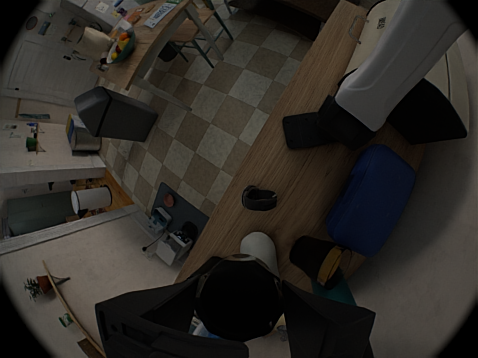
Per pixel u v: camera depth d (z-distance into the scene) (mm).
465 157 87
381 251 260
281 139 314
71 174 1186
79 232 768
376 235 207
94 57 648
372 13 170
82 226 826
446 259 75
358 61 200
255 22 1127
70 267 488
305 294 69
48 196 1562
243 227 345
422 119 149
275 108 313
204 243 373
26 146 562
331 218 261
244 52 1180
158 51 680
